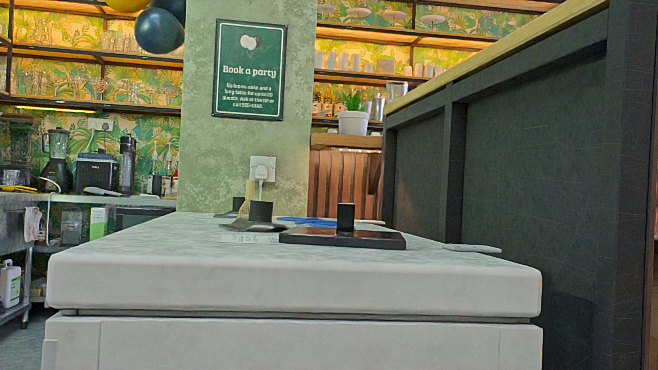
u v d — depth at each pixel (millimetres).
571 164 895
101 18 4360
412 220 1697
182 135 1969
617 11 742
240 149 1998
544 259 959
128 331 664
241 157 1998
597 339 747
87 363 658
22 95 3971
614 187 728
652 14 726
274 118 2007
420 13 4720
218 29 1978
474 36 4441
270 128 2013
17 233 3360
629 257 722
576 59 881
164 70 4426
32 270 4292
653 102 726
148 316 683
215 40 1977
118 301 662
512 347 732
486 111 1218
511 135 1099
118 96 4378
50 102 3997
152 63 4329
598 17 783
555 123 947
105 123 4309
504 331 730
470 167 1287
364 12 4452
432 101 1449
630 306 722
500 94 1156
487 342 727
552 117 957
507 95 1125
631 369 722
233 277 681
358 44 4646
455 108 1316
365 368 704
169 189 4338
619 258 720
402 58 4699
